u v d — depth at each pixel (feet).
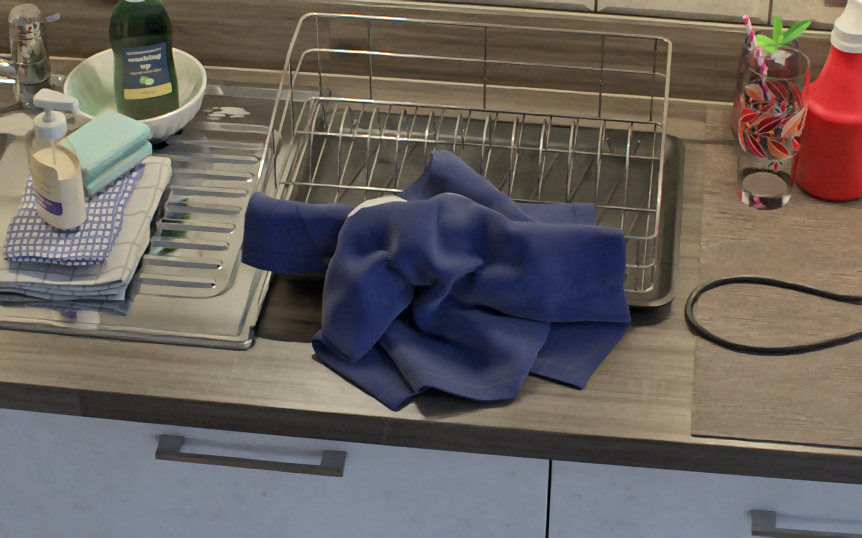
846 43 7.097
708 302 6.959
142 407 6.626
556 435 6.456
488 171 7.575
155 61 7.661
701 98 7.962
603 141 7.559
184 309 6.966
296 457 6.772
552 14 7.850
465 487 6.751
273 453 6.775
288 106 7.973
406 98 7.997
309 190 7.311
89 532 7.137
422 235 6.654
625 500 6.692
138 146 7.414
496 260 6.725
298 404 6.561
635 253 7.173
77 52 8.223
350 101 7.762
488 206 7.052
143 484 6.950
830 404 6.534
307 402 6.569
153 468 6.896
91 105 7.898
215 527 7.030
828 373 6.657
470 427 6.484
